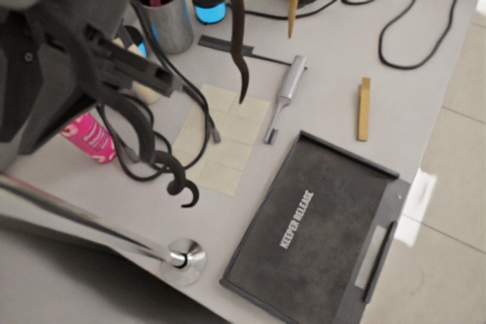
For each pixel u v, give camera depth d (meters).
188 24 0.570
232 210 0.481
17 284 0.385
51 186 0.507
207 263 0.453
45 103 0.202
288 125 0.534
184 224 0.476
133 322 0.492
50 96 0.201
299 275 0.436
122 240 0.241
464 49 1.689
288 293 0.428
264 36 0.612
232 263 0.434
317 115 0.540
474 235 1.317
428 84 0.556
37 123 0.207
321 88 0.561
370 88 0.557
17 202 0.138
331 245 0.450
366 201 0.473
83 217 0.188
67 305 0.410
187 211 0.483
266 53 0.595
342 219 0.464
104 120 0.495
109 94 0.169
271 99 0.556
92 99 0.233
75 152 0.529
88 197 0.498
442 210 1.362
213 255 0.457
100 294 0.536
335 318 0.415
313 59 0.586
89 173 0.513
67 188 0.505
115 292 0.603
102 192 0.500
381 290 1.249
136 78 0.204
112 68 0.204
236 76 0.577
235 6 0.256
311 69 0.577
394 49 0.588
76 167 0.518
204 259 0.451
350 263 0.440
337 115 0.538
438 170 1.433
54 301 0.399
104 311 0.467
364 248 0.448
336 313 0.418
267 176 0.500
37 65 0.225
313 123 0.534
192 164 0.506
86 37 0.226
